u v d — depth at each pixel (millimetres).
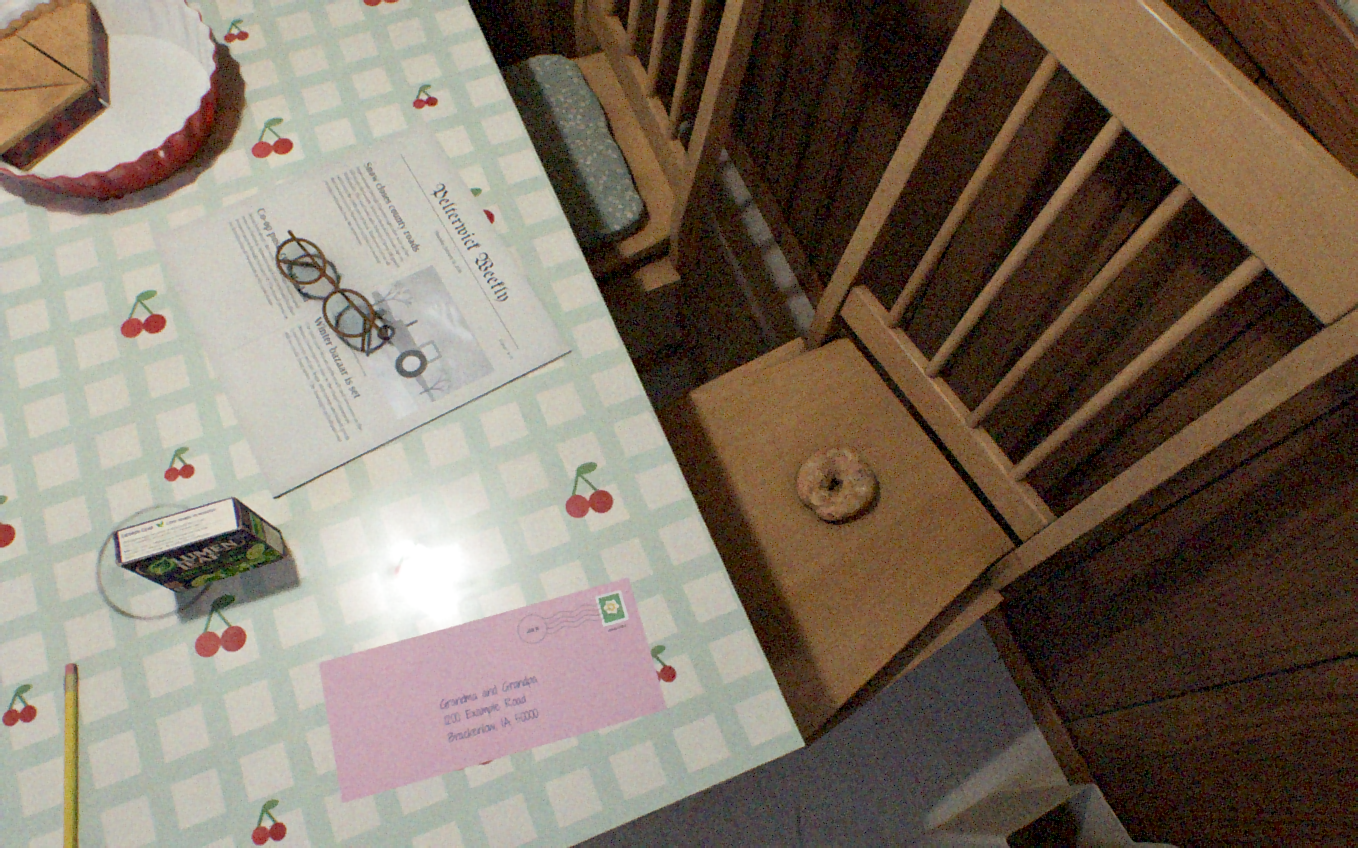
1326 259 533
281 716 589
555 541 634
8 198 726
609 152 1087
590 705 594
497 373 677
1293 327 688
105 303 694
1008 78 891
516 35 1405
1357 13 563
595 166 1081
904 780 1309
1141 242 634
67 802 561
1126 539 985
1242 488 797
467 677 599
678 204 1014
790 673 907
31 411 661
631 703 595
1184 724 1006
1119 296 856
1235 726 924
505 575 625
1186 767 1032
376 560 627
